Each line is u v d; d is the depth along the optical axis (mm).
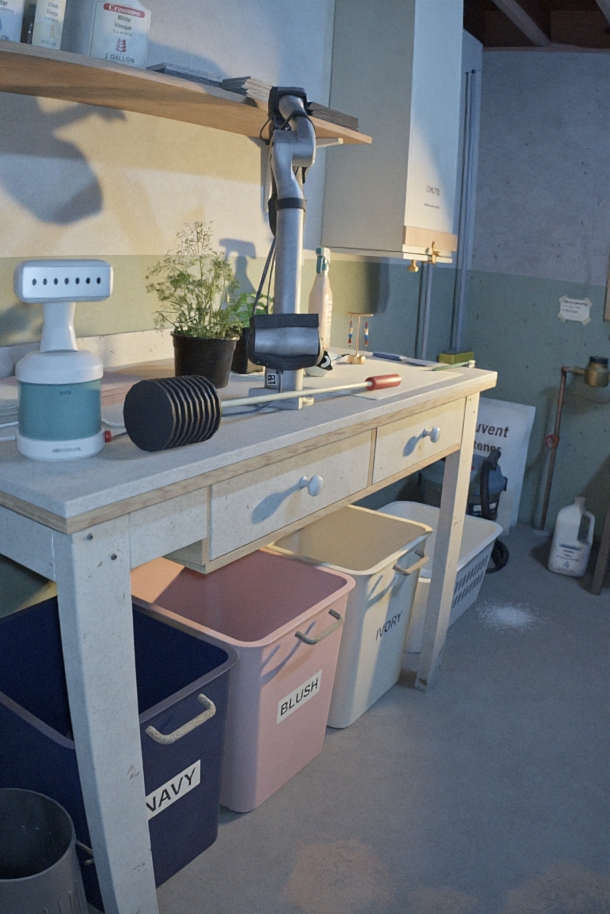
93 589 815
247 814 1425
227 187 1739
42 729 971
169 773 1134
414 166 1959
